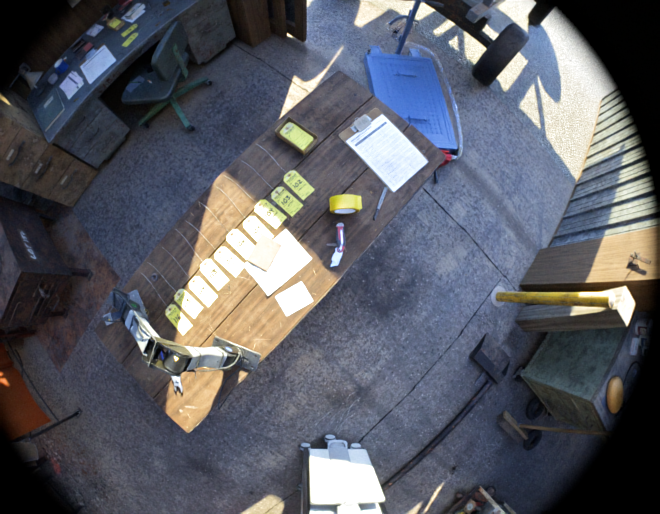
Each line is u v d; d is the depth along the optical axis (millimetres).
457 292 2048
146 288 1200
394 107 1959
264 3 1770
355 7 2236
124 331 1184
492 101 2173
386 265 2057
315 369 2003
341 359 2009
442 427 1970
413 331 2026
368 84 2160
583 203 1839
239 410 1975
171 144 2111
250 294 1202
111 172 2094
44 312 1634
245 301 1200
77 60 1394
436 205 2092
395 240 2070
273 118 2129
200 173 2094
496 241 2078
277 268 1209
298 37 2134
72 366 1972
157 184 2087
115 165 2099
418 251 2066
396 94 1968
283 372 1999
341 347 2015
